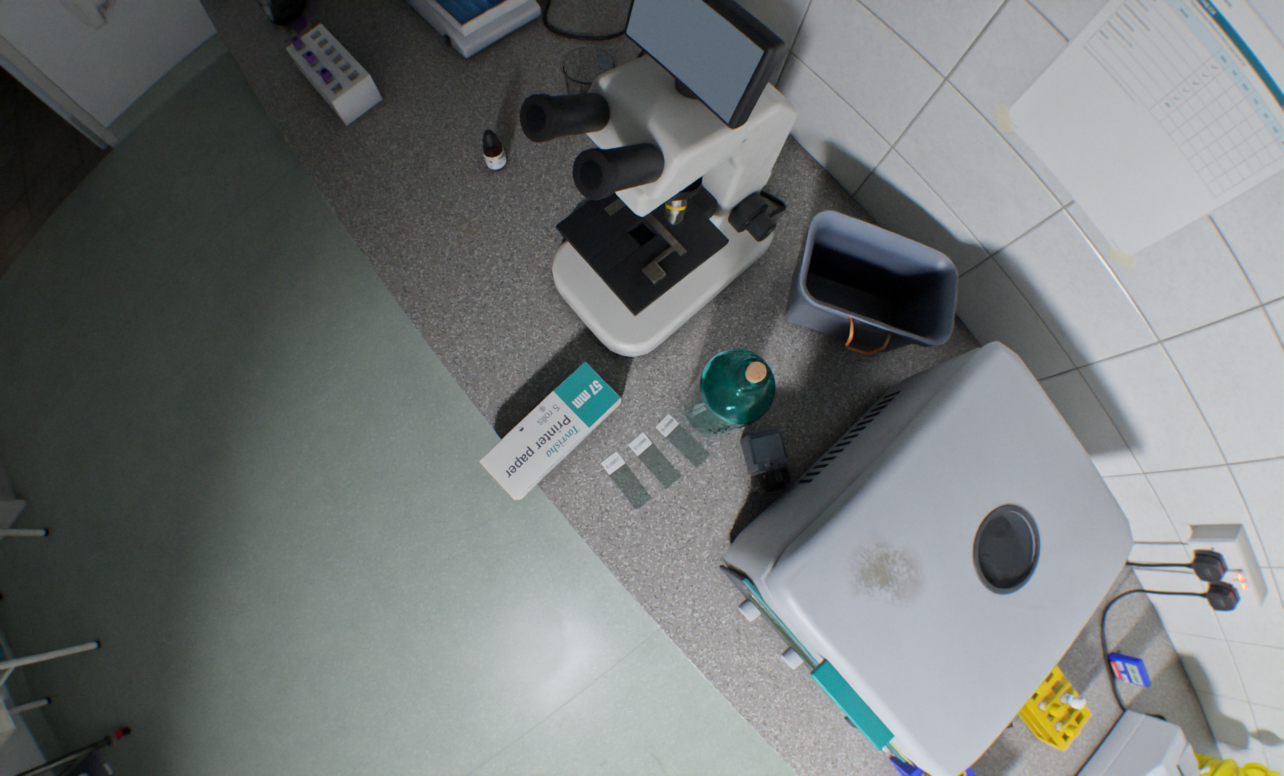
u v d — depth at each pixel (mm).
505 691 1489
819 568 477
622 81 402
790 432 749
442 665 1494
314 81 757
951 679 459
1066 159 473
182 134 1798
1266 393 379
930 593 475
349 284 1701
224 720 1402
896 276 720
